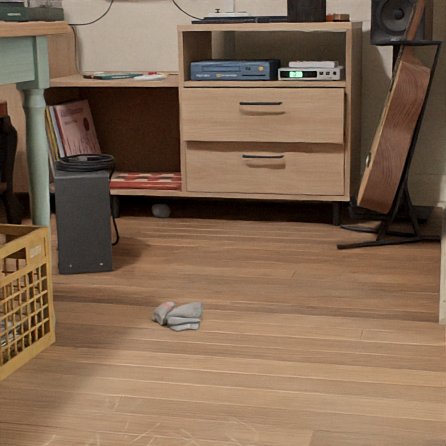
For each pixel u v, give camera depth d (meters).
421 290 2.578
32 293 2.104
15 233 2.171
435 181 3.689
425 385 1.919
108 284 2.682
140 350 2.147
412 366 2.024
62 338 2.236
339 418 1.768
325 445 1.658
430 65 3.620
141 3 3.825
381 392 1.887
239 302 2.495
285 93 3.245
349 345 2.158
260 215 3.580
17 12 3.490
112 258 2.974
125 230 3.362
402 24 3.279
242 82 3.312
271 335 2.233
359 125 3.603
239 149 3.360
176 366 2.044
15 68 2.026
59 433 1.723
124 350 2.149
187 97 3.327
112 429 1.736
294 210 3.662
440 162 3.690
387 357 2.079
